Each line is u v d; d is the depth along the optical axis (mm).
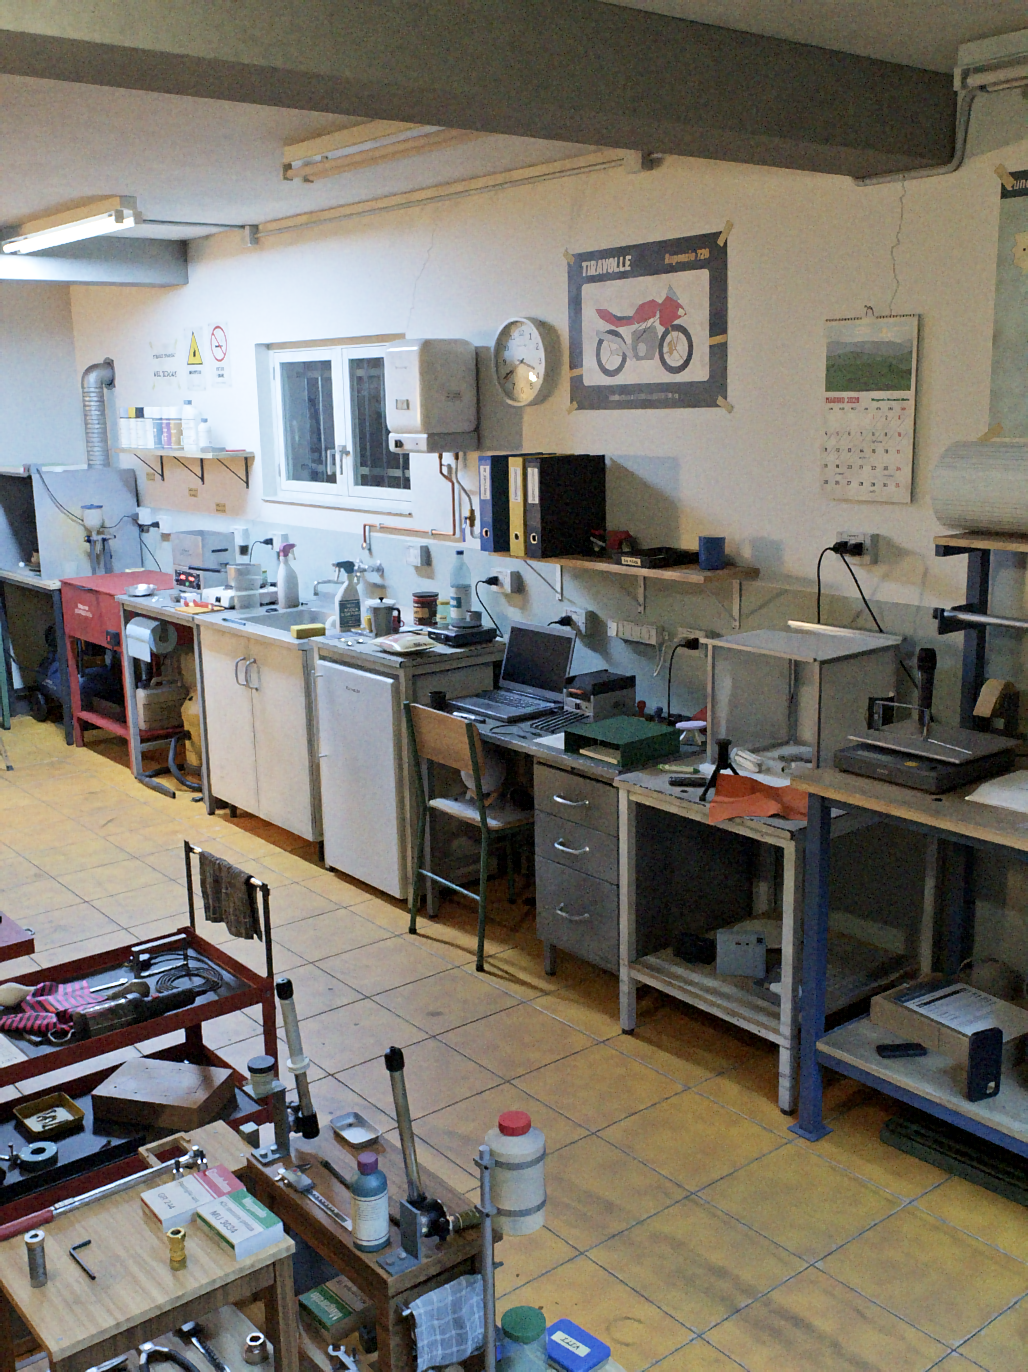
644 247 4196
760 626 4064
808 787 3100
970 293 3369
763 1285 2769
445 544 5247
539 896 4168
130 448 6928
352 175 4650
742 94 2865
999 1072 2976
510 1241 2929
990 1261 2829
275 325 5993
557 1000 4070
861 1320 2660
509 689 4657
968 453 3222
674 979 3681
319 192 5034
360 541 5716
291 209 5491
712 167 3945
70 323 7723
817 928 3197
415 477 5336
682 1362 2556
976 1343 2590
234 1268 2092
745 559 4070
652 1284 2779
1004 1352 2564
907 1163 3188
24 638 7836
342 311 5563
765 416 3930
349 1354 2408
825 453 3770
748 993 3587
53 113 3522
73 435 7832
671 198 4086
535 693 4554
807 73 2977
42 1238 2048
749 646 3529
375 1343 2410
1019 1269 2801
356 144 3699
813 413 3796
